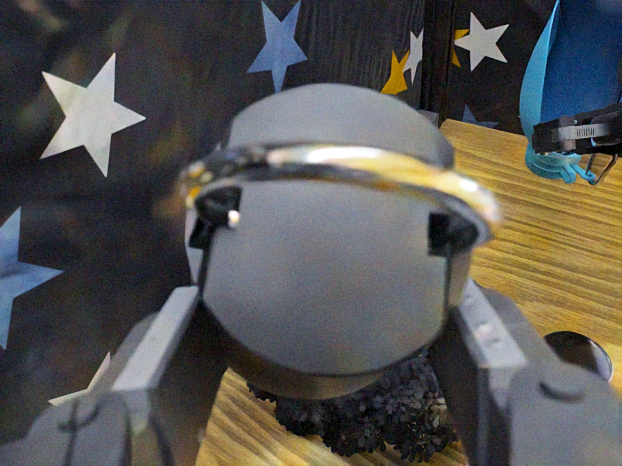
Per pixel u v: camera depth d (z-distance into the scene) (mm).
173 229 467
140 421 71
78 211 374
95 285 411
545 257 692
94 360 437
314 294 80
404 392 421
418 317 80
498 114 879
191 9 401
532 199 771
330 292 80
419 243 82
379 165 55
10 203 328
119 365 86
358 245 82
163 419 74
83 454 59
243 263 80
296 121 86
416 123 87
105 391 70
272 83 521
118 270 426
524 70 802
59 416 64
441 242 85
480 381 69
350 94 87
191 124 442
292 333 78
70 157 353
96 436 62
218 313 79
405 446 424
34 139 327
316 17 549
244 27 459
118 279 430
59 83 329
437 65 837
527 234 725
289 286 80
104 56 350
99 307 422
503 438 66
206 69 436
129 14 356
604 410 57
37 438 62
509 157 845
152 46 381
